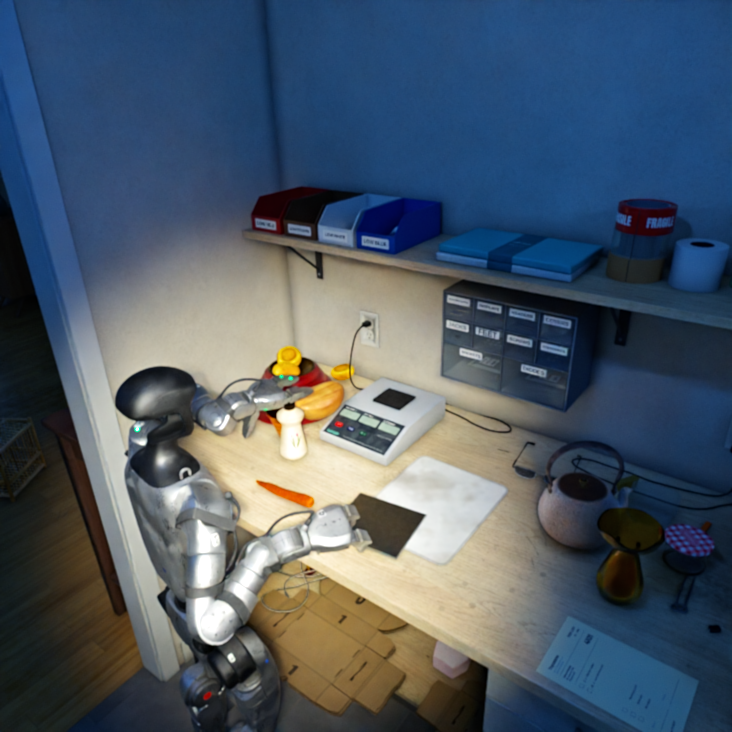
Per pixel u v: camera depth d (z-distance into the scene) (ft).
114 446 5.290
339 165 5.608
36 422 11.567
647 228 3.758
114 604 7.313
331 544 3.704
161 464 3.704
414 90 4.877
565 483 4.073
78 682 6.609
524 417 5.423
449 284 5.372
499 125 4.568
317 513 3.817
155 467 3.695
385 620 6.453
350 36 5.040
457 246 4.412
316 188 5.783
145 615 6.149
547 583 3.835
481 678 5.879
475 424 5.501
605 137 4.157
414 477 4.841
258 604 6.698
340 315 6.331
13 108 4.001
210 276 5.722
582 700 3.133
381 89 5.052
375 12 4.827
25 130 4.092
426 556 4.066
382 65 4.964
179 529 3.672
